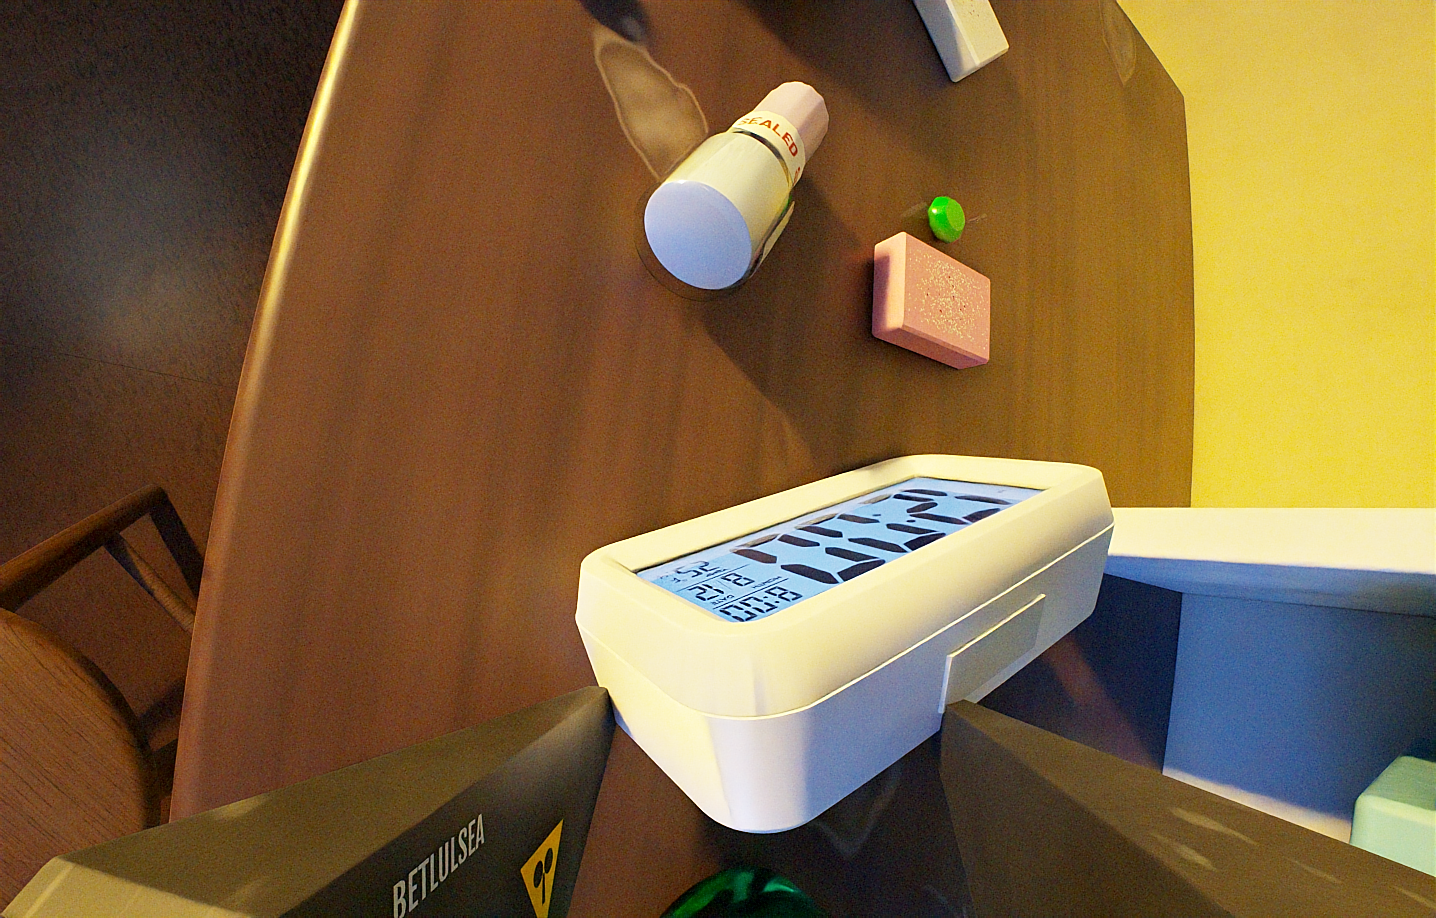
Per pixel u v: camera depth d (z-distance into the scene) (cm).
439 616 12.3
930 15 20.0
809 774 8.6
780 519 14.8
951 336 18.7
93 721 31.5
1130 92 30.4
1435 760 16.9
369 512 11.6
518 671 13.1
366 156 11.4
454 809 6.0
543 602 13.4
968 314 19.2
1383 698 23.7
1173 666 32.2
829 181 17.8
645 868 14.7
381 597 11.7
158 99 65.5
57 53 59.8
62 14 59.7
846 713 8.6
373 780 6.4
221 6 68.2
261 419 10.6
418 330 12.0
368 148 11.4
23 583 37.8
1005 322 22.6
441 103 12.1
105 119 62.8
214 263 69.6
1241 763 28.4
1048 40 25.5
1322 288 28.5
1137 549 18.2
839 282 17.9
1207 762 29.9
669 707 8.9
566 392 13.6
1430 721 22.1
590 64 13.8
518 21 12.9
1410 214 25.2
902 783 19.6
